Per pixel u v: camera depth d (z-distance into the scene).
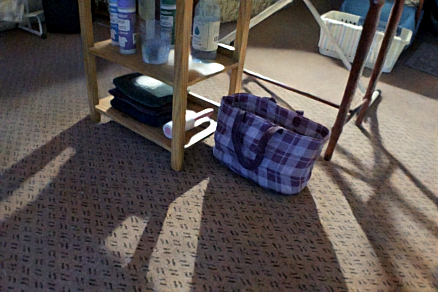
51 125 1.313
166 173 1.134
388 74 2.099
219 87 1.705
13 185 1.023
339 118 1.153
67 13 2.149
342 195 1.108
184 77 0.955
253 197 1.071
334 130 1.181
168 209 1.001
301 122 1.070
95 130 1.308
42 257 0.823
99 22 2.501
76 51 1.979
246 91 1.692
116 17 1.136
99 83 1.645
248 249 0.902
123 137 1.284
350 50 2.108
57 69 1.751
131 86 1.204
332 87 1.831
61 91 1.551
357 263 0.883
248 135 1.046
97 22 2.499
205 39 1.056
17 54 1.896
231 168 1.168
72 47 2.031
